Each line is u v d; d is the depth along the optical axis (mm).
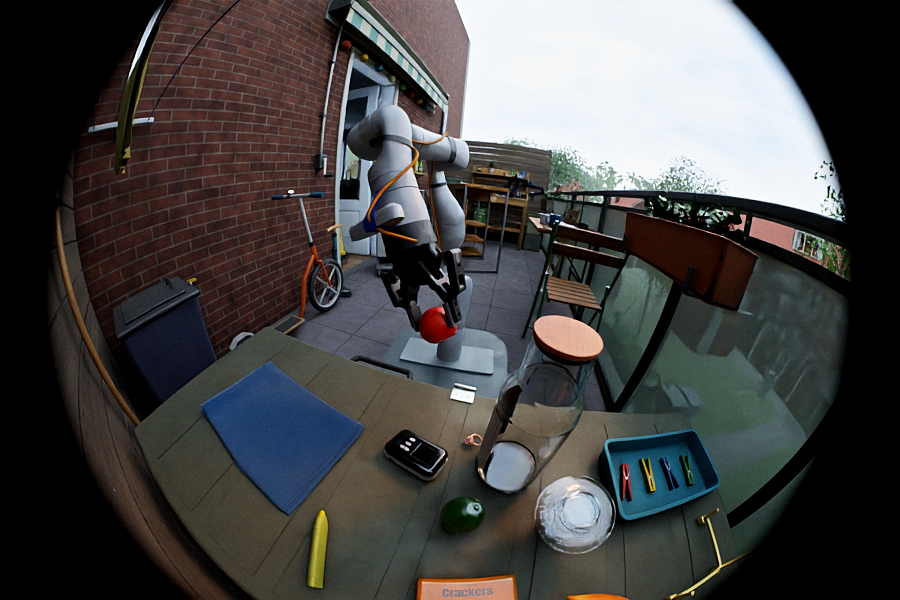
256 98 822
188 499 113
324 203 1787
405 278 351
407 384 473
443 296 335
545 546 179
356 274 2470
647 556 110
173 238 637
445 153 490
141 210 415
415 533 204
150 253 515
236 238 1053
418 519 225
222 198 885
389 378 483
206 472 173
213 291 944
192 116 500
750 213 256
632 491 225
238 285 1126
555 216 1507
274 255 1392
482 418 405
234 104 706
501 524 219
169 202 564
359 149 321
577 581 116
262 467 229
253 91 775
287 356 484
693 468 215
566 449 333
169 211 578
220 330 1009
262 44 620
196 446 201
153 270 544
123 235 343
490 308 2026
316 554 136
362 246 3052
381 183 309
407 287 358
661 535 131
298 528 169
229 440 243
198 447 202
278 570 100
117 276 336
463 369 864
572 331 210
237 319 1140
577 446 336
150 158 374
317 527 171
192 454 184
